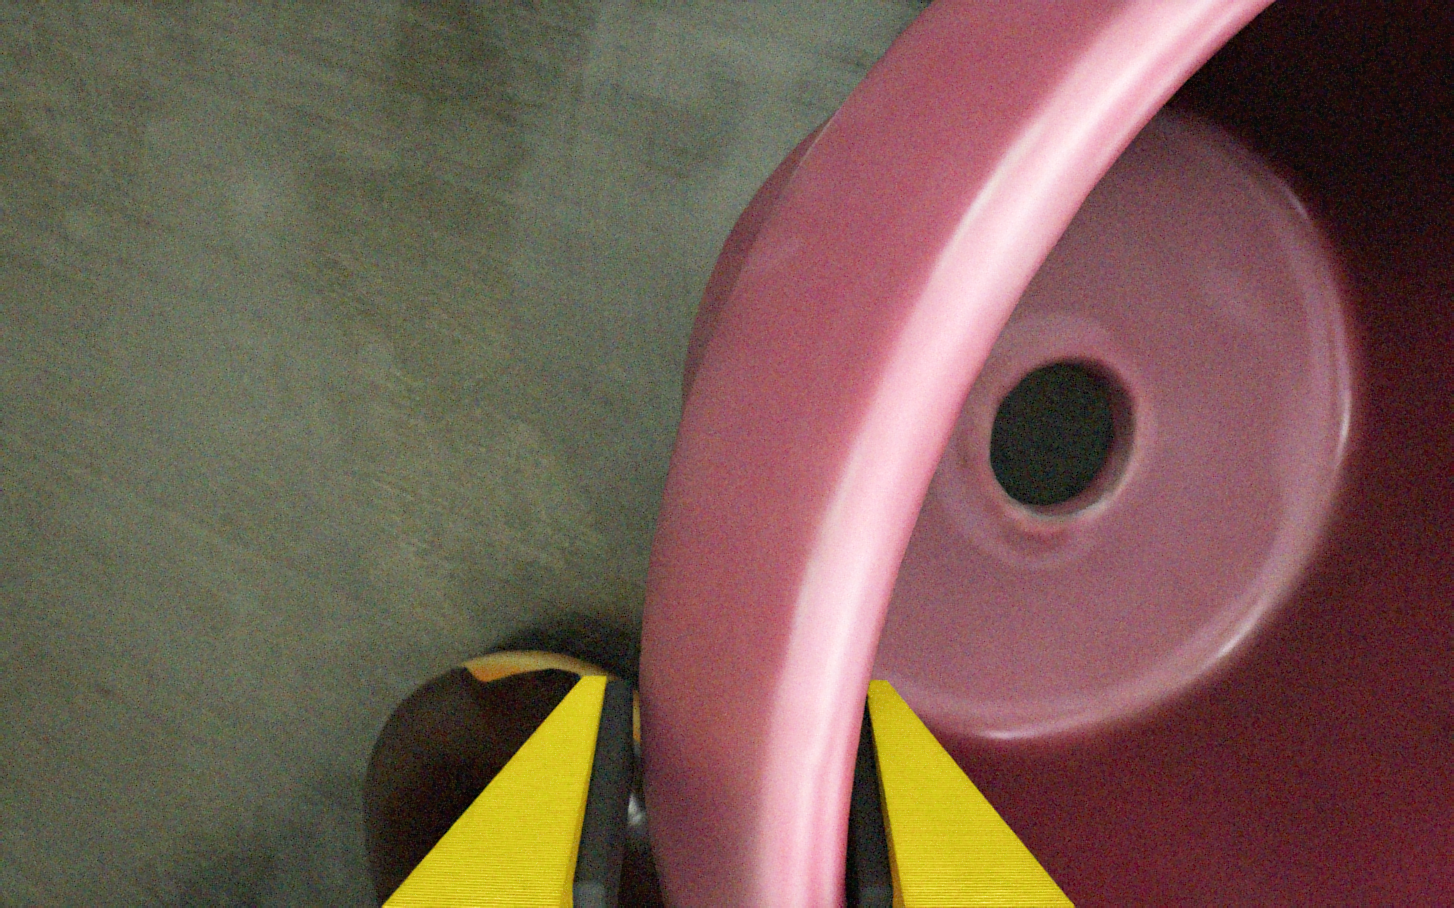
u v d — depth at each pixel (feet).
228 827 1.629
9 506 1.651
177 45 1.408
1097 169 0.366
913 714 0.458
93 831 1.727
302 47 1.352
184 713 1.614
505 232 1.314
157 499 1.554
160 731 1.636
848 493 0.370
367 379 1.409
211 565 1.544
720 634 0.412
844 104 0.461
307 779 1.563
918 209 0.384
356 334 1.402
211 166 1.425
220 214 1.433
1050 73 0.371
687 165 1.233
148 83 1.433
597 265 1.286
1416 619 0.776
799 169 0.461
